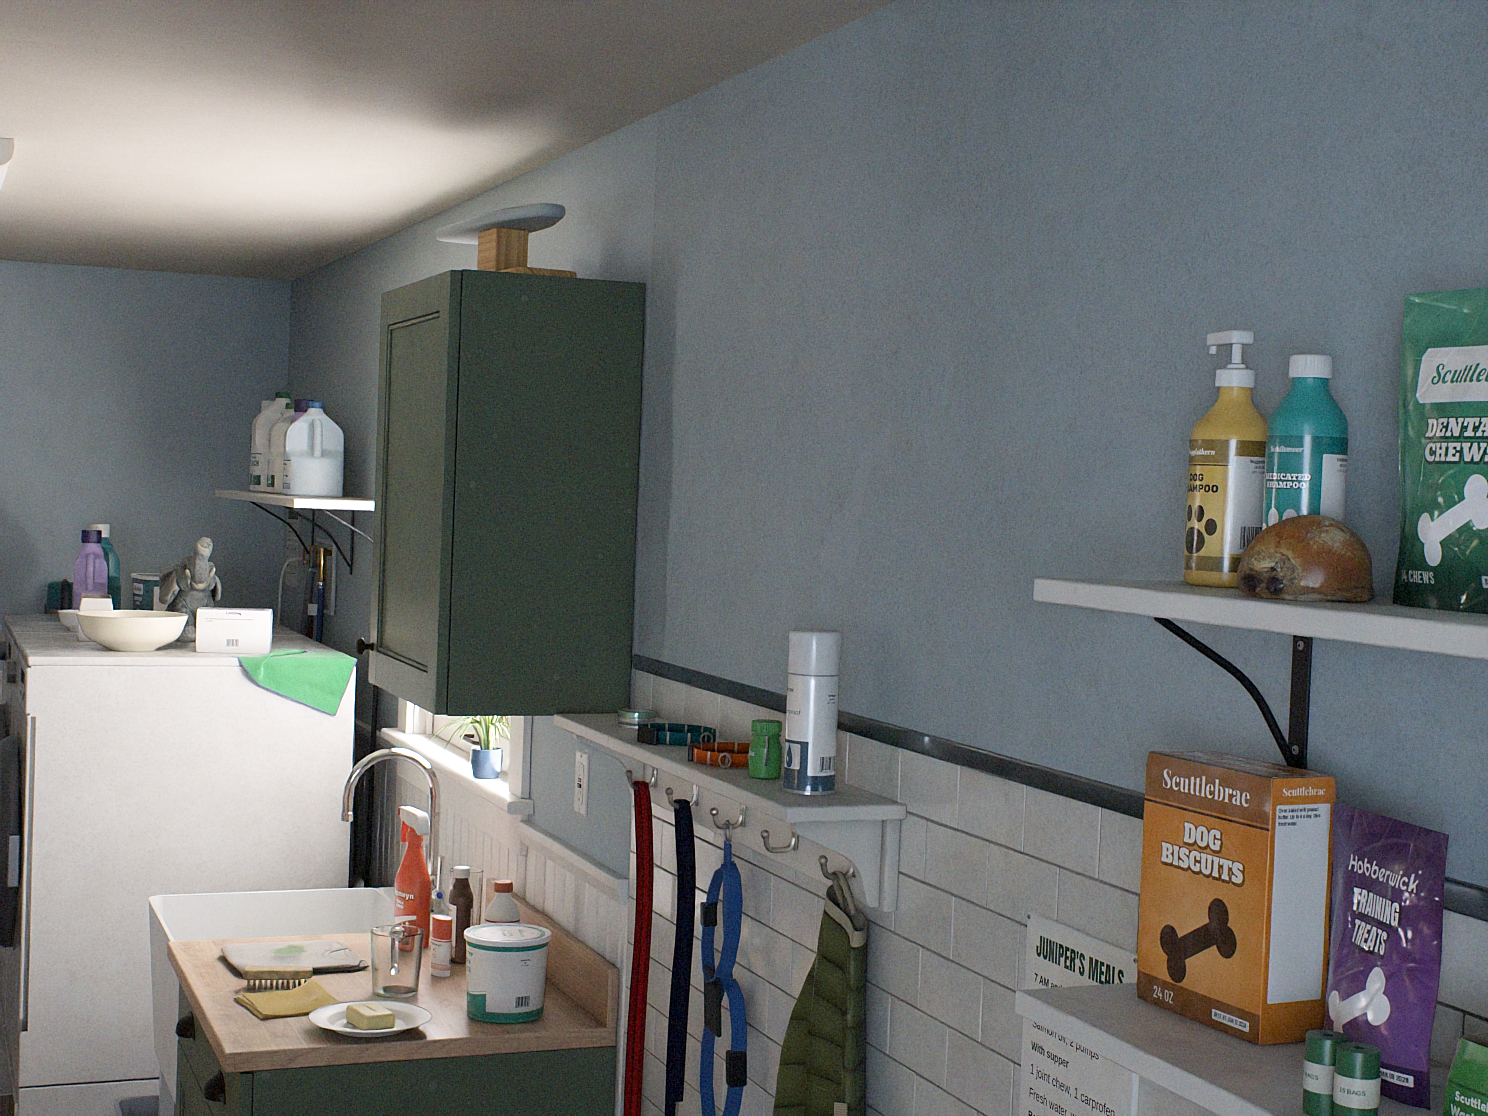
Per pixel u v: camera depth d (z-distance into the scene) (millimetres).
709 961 2947
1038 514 2209
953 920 2366
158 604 5476
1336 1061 1428
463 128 3622
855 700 2624
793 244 2845
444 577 3309
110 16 2827
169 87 3341
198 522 6602
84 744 4726
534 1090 3405
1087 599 1697
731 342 3053
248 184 4445
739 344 3023
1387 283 1693
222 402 6613
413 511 3525
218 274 6546
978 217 2349
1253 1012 1640
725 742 2854
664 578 3300
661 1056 3262
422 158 3984
